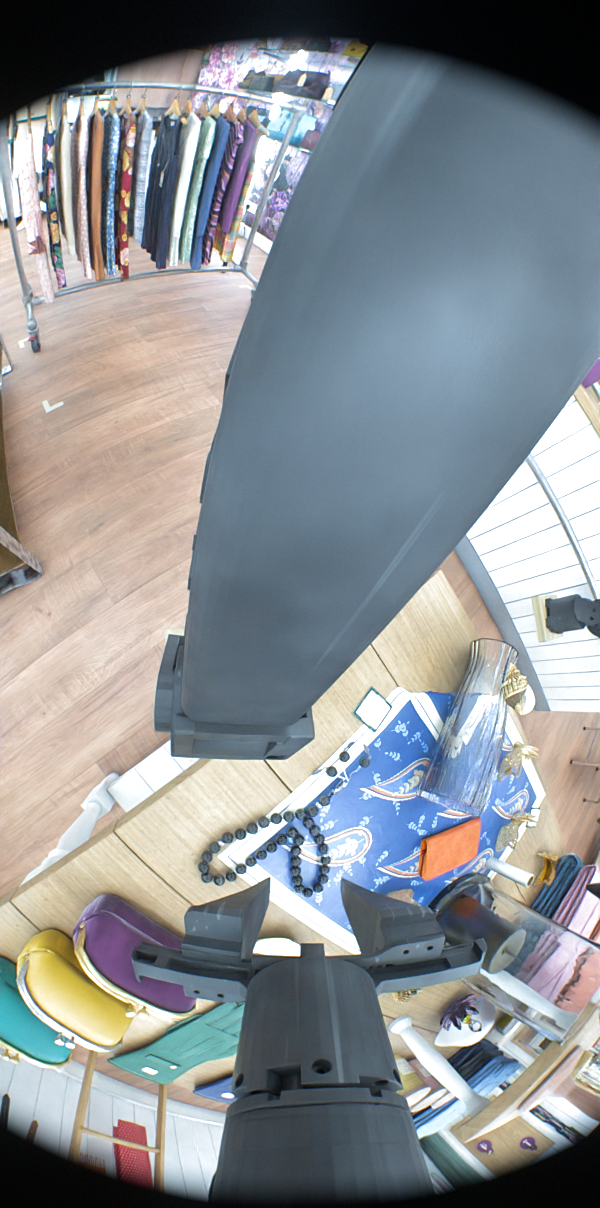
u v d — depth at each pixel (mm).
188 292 1231
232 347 1260
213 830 259
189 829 251
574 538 911
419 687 362
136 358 1075
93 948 140
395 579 64
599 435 684
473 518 53
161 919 220
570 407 716
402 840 324
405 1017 272
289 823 284
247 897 135
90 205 445
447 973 87
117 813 835
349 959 95
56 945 155
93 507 953
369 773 323
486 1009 304
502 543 1273
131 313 1091
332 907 281
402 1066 215
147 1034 165
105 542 956
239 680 93
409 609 373
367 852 307
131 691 924
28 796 731
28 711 786
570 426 757
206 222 727
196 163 426
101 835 230
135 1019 169
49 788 767
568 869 413
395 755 337
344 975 79
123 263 773
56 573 882
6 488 705
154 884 228
